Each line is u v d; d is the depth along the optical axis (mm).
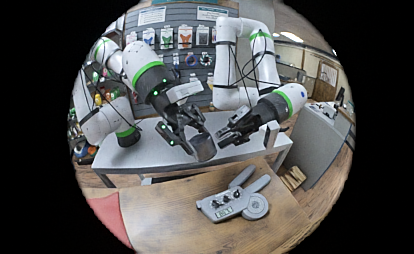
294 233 218
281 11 1506
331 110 895
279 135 714
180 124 268
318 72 3774
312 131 1058
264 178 382
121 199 305
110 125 429
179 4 954
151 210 302
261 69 489
